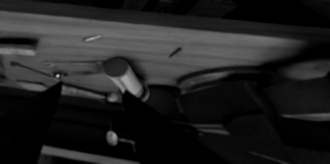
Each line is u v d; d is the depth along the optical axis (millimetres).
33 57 366
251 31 194
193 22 205
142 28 207
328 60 211
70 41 269
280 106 207
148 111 69
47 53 332
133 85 302
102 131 697
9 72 529
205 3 450
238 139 231
